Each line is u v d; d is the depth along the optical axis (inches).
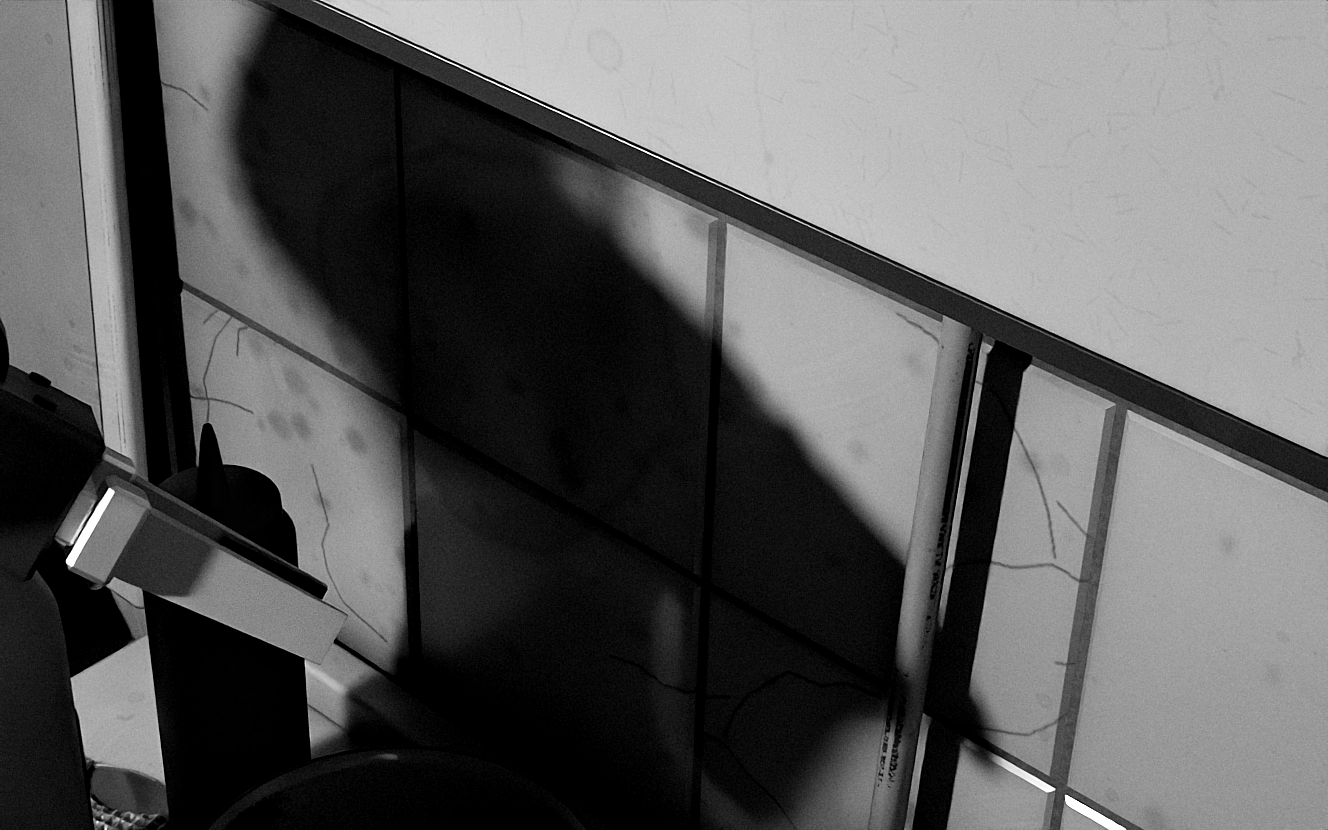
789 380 31.34
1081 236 10.57
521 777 35.29
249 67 36.52
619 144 12.29
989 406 29.16
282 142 36.74
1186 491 27.68
